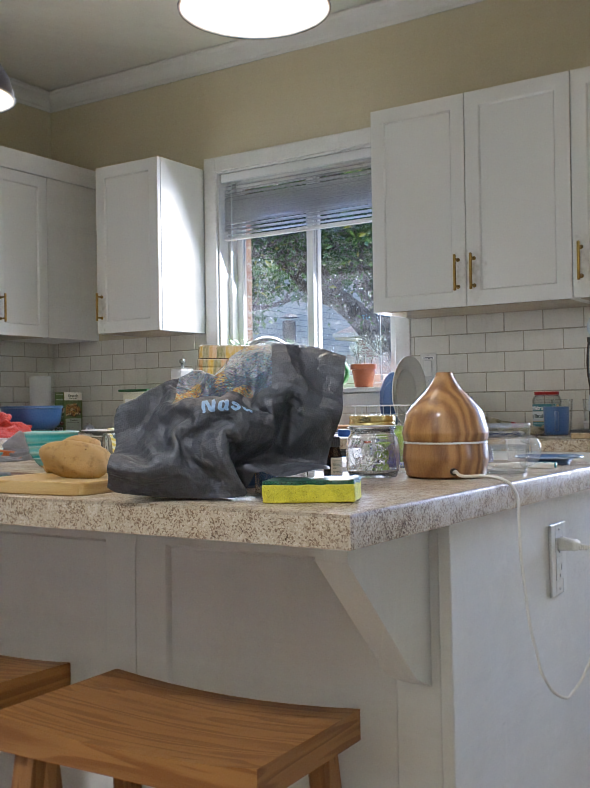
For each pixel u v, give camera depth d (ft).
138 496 4.067
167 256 14.089
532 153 10.918
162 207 14.026
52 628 5.521
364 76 13.317
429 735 4.199
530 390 11.969
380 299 11.937
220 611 4.862
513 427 10.780
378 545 3.832
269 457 3.973
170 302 14.119
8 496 4.235
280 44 14.003
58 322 15.325
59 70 15.441
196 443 3.791
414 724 4.239
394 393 11.827
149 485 3.790
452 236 11.415
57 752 4.013
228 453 3.743
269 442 3.903
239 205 14.602
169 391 3.999
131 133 15.683
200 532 3.639
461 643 4.199
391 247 11.888
